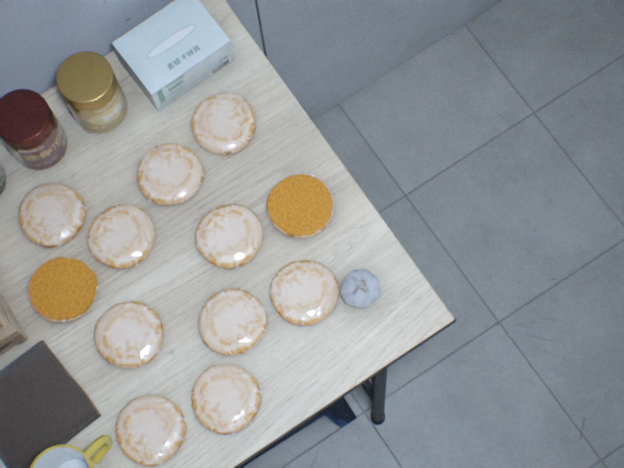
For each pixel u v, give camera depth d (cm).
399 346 168.4
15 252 174.5
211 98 178.6
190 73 176.0
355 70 246.2
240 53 181.8
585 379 238.3
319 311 168.9
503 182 250.3
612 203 248.1
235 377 166.6
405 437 236.5
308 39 221.8
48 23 169.8
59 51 177.2
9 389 166.5
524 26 259.9
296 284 170.0
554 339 240.8
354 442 236.7
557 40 258.6
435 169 251.7
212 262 172.1
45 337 170.8
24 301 172.4
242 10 195.1
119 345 168.6
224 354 168.3
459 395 238.4
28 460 165.5
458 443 235.8
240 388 166.2
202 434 166.1
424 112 255.3
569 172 250.3
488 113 254.7
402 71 258.1
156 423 165.3
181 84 177.0
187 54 175.3
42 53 175.1
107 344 168.6
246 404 165.5
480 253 246.3
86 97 169.3
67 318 169.8
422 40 253.6
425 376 239.7
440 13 247.3
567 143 252.1
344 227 173.5
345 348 168.6
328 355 168.4
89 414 166.9
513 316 242.4
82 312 170.1
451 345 241.2
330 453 236.3
